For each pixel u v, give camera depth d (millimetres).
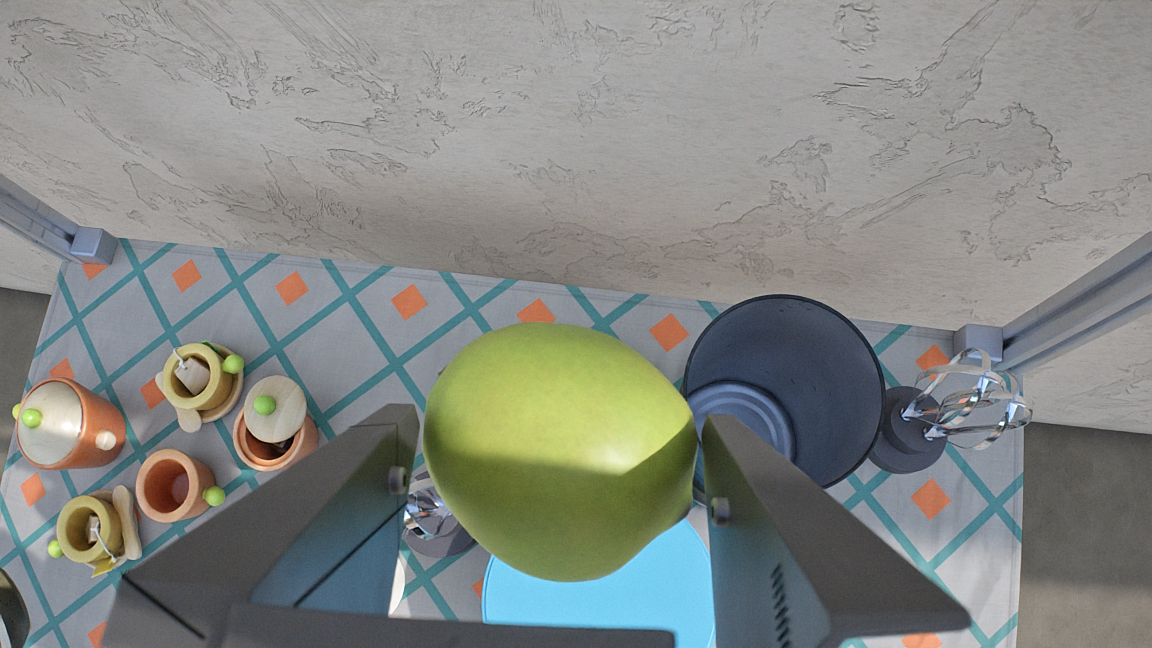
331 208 779
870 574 97
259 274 621
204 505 549
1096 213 541
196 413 572
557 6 426
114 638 82
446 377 184
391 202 742
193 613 85
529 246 805
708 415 179
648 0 410
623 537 169
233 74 541
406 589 538
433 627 81
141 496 530
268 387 530
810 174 569
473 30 459
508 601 456
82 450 521
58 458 512
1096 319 419
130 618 84
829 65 438
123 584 87
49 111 630
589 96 514
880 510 532
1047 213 557
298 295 612
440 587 537
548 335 182
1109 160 470
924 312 815
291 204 783
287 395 529
